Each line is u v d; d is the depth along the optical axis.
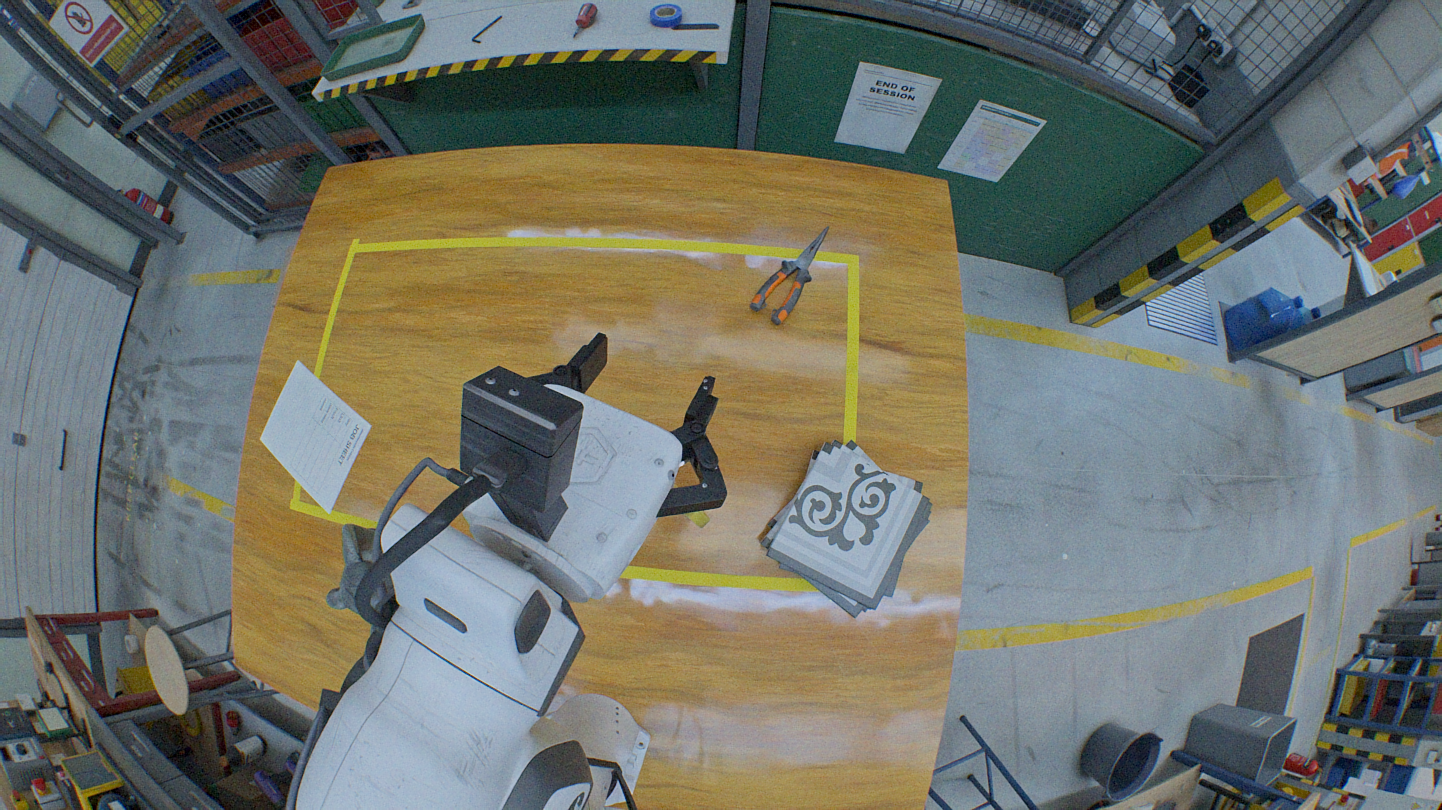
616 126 1.242
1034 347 1.590
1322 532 1.352
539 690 0.181
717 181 0.902
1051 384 1.559
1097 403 1.543
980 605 1.388
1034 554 1.422
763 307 0.818
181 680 0.708
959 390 0.810
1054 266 1.609
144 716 0.617
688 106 1.148
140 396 1.534
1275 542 1.370
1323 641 1.170
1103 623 1.350
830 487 0.718
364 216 0.898
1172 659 1.288
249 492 0.754
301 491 0.759
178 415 1.514
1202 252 0.934
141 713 0.612
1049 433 1.517
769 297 0.846
